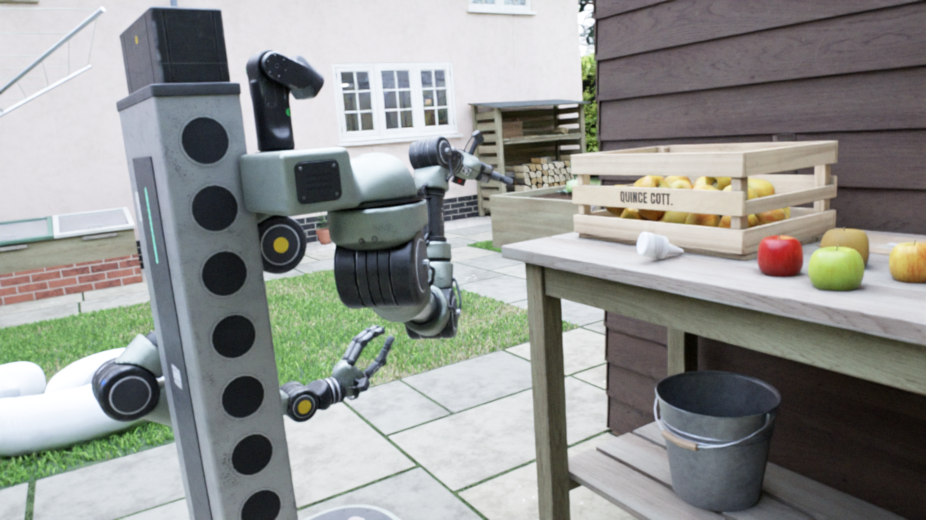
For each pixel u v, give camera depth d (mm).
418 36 7694
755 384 1480
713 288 1034
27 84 5728
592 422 2347
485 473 2052
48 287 5322
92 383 1141
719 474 1355
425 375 2946
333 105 7257
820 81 1440
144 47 873
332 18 7122
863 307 851
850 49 1367
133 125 939
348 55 7273
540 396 1548
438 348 3312
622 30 1909
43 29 5737
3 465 2322
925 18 1237
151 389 1136
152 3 6174
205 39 863
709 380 1549
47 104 5830
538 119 8779
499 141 7772
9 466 2284
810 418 1591
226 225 893
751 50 1568
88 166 6070
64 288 5385
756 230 1184
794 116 1502
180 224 856
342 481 2069
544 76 8742
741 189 1159
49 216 5745
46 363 3472
